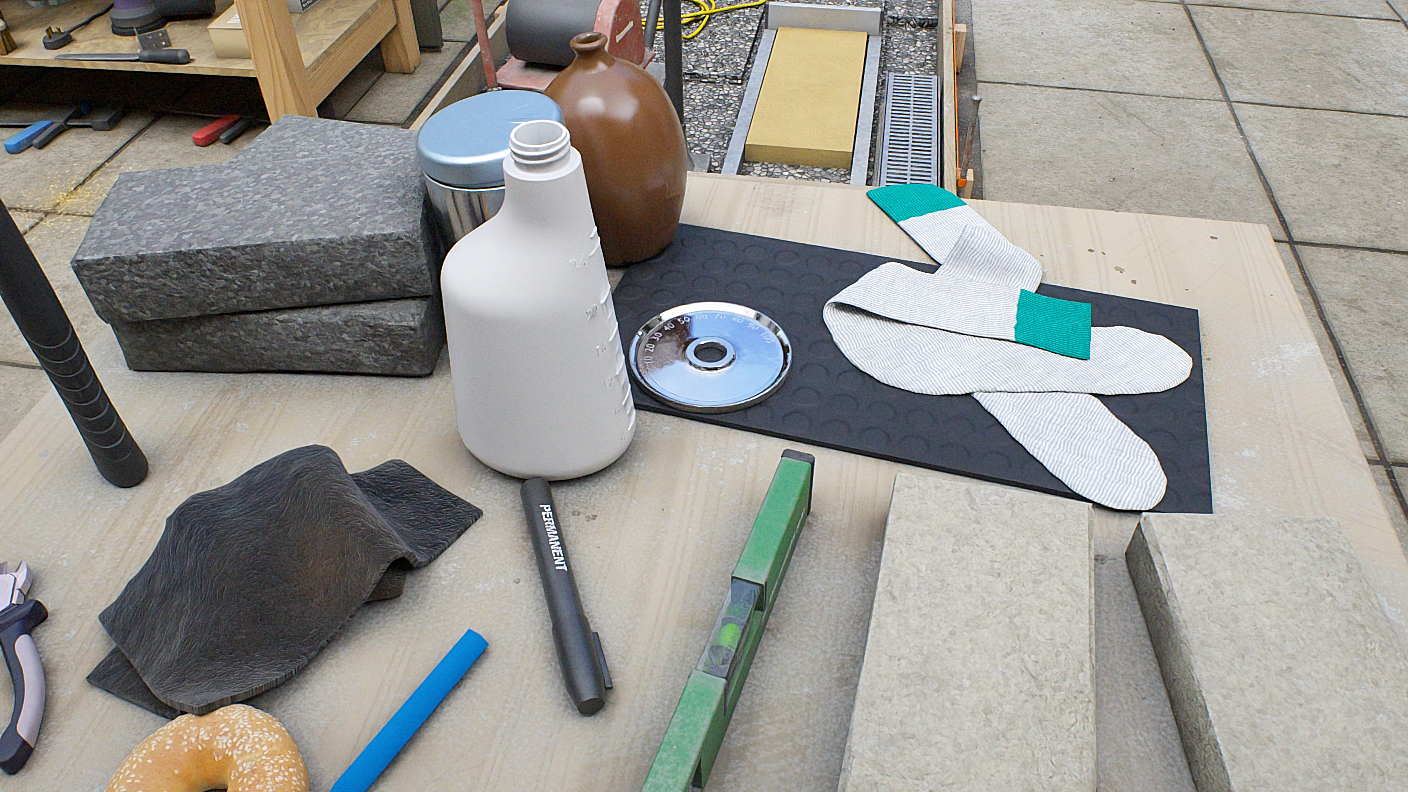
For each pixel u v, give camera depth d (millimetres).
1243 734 413
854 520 546
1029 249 728
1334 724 415
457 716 463
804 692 470
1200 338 653
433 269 606
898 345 639
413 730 451
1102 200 2109
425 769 444
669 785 394
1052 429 583
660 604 507
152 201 605
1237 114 2387
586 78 638
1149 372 618
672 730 411
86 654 487
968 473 565
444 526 540
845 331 650
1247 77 2525
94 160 2283
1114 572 518
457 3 2913
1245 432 590
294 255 578
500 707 466
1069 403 599
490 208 563
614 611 504
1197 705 431
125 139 2353
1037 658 442
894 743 413
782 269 705
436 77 2558
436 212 586
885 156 2014
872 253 726
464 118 581
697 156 2110
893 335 646
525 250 475
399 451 587
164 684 454
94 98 2516
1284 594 464
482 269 483
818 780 439
